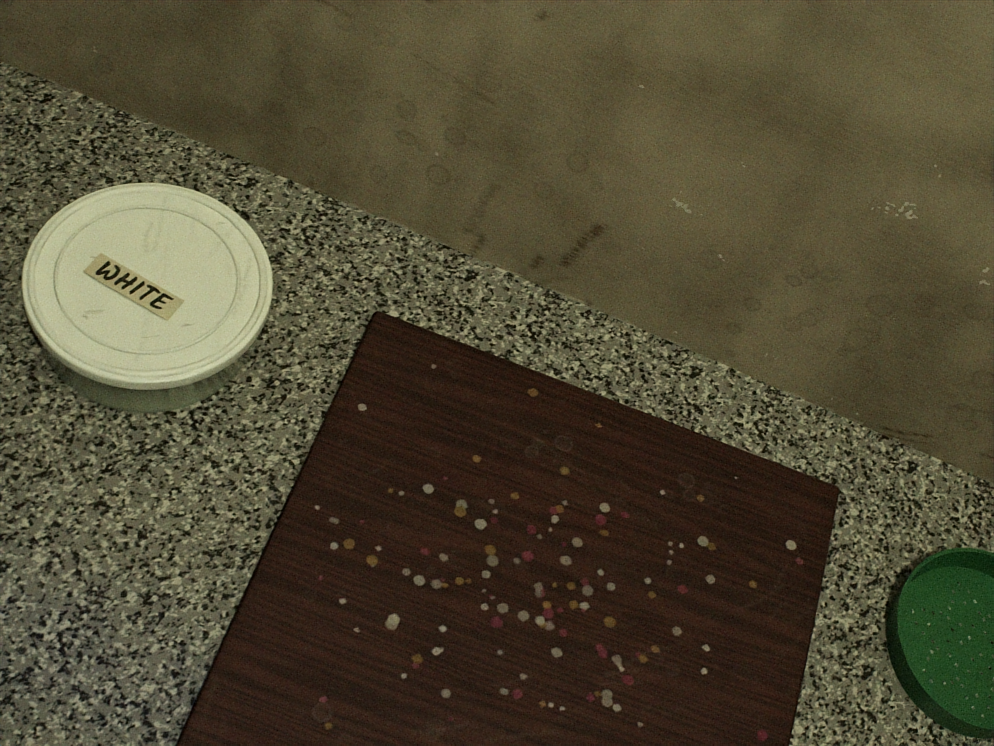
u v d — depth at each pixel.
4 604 0.828
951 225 0.865
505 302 1.038
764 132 0.867
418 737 0.822
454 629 0.868
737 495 0.967
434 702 0.837
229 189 1.048
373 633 0.855
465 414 0.961
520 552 0.908
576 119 0.917
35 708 0.795
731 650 0.896
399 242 1.051
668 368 1.034
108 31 1.010
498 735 0.833
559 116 0.921
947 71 0.781
